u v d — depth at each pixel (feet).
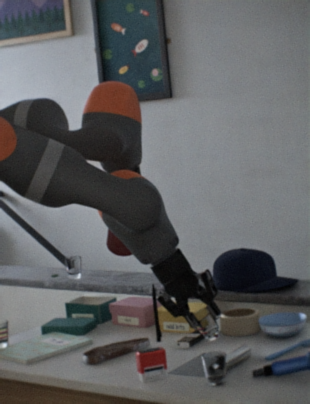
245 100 11.740
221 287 8.009
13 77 13.977
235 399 5.831
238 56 11.694
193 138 12.286
